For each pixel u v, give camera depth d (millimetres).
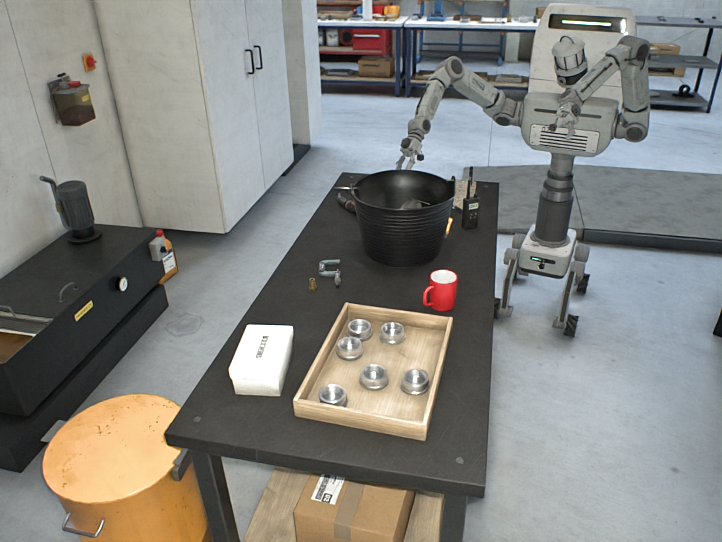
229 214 3564
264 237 3832
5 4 2460
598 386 2540
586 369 2640
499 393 2515
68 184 2751
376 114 6345
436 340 1516
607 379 2578
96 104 3125
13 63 2538
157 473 1449
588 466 2160
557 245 2826
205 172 3384
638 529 1923
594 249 3625
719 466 2141
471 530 1938
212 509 1415
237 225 3995
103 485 1409
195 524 1655
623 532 1915
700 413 2382
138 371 2674
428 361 1443
